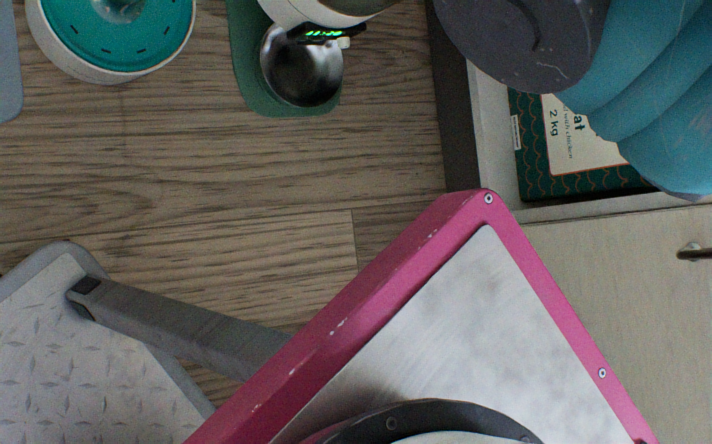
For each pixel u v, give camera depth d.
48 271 1.019
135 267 1.222
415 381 0.401
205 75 1.289
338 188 1.382
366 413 0.350
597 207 1.138
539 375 0.435
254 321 1.301
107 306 0.933
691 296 1.009
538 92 0.077
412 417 0.356
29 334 1.005
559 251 1.175
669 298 1.034
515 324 0.430
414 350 0.402
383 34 1.439
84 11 1.131
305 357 0.378
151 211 1.238
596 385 0.454
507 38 0.074
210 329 0.786
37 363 1.007
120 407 1.048
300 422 0.373
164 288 1.240
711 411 1.000
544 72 0.075
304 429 0.374
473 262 0.421
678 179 0.076
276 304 1.319
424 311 0.406
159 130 1.251
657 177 0.078
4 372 0.990
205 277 1.269
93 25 1.135
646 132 0.074
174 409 1.077
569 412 0.443
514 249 0.434
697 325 1.006
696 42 0.070
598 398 0.452
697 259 0.948
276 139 1.337
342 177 1.386
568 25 0.070
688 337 1.017
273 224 1.325
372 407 0.390
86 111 1.204
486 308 0.422
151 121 1.246
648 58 0.071
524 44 0.074
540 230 1.201
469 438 0.335
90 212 1.198
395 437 0.352
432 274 0.410
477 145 1.322
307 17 1.204
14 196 1.153
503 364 0.425
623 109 0.073
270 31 1.304
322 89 1.352
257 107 1.318
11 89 1.158
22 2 1.174
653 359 1.062
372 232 1.405
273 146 1.334
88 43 1.129
